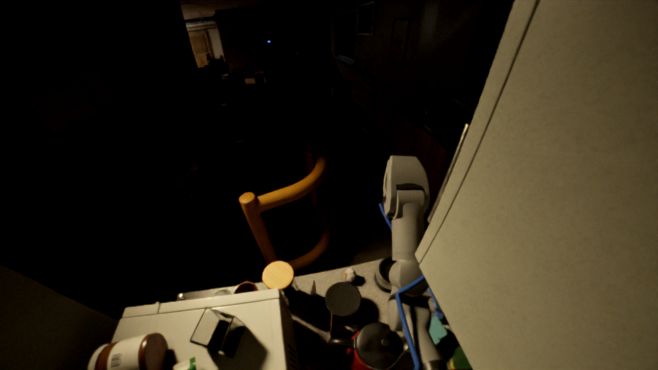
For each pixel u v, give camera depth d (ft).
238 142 7.008
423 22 6.894
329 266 6.156
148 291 5.208
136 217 5.321
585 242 0.309
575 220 0.324
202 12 21.254
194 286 5.468
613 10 0.218
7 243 2.275
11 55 2.439
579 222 0.317
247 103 17.269
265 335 1.449
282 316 1.630
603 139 0.266
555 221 0.362
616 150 0.252
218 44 28.735
